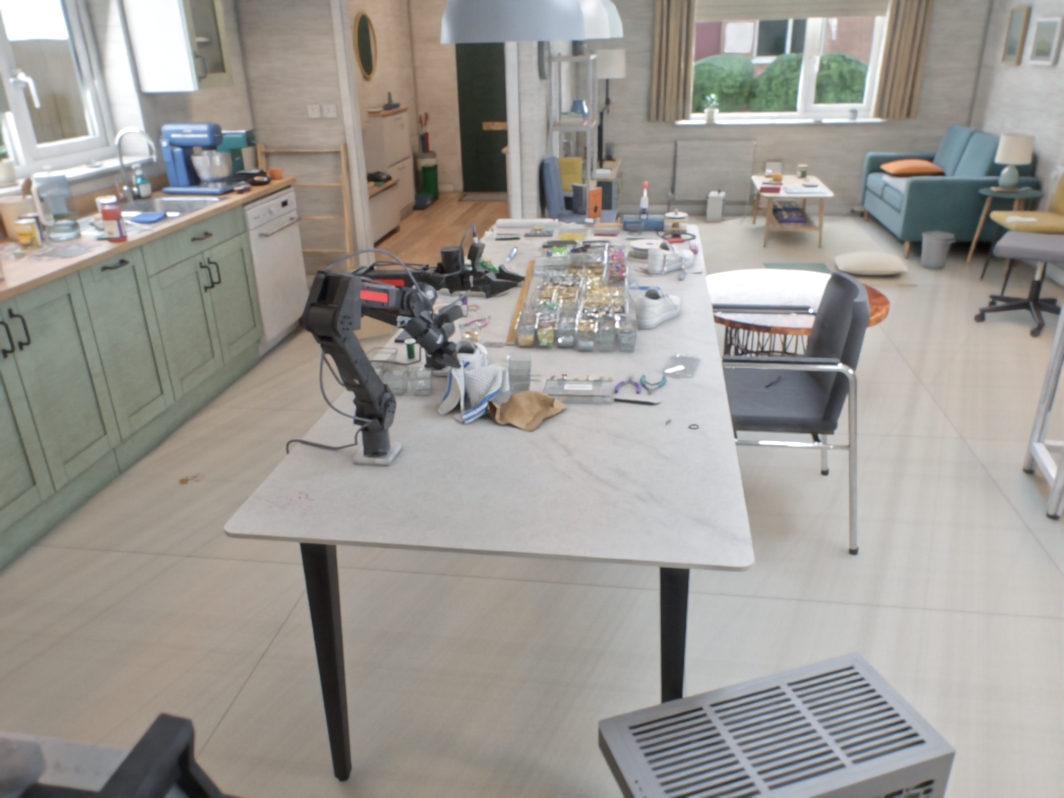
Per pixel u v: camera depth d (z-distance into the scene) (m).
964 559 2.685
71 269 2.947
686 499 1.620
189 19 4.101
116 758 1.032
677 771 1.320
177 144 4.212
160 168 4.435
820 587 2.569
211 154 4.243
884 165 7.035
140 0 4.058
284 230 4.633
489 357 2.369
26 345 2.740
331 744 1.891
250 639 2.412
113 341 3.233
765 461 3.330
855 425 2.537
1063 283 5.421
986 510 2.952
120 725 2.118
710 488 1.656
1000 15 6.639
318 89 5.287
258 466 3.401
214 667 2.307
